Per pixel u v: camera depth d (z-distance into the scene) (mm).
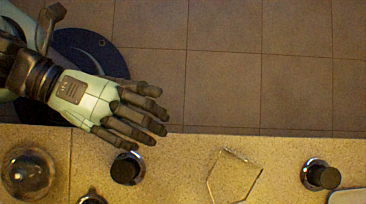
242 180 778
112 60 1673
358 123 1708
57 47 1675
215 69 1723
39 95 592
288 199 776
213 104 1707
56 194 769
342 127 1705
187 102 1706
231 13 1750
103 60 1672
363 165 785
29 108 1646
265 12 1753
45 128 783
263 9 1755
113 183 774
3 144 778
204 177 778
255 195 776
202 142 785
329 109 1713
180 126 1695
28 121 1640
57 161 776
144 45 1729
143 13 1744
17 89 582
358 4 1767
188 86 1714
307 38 1744
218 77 1720
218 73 1721
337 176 690
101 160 778
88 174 775
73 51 1579
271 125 1702
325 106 1714
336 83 1725
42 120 1642
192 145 784
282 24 1749
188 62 1724
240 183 778
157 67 1720
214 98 1710
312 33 1747
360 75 1731
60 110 596
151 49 1728
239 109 1707
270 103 1712
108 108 575
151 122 594
